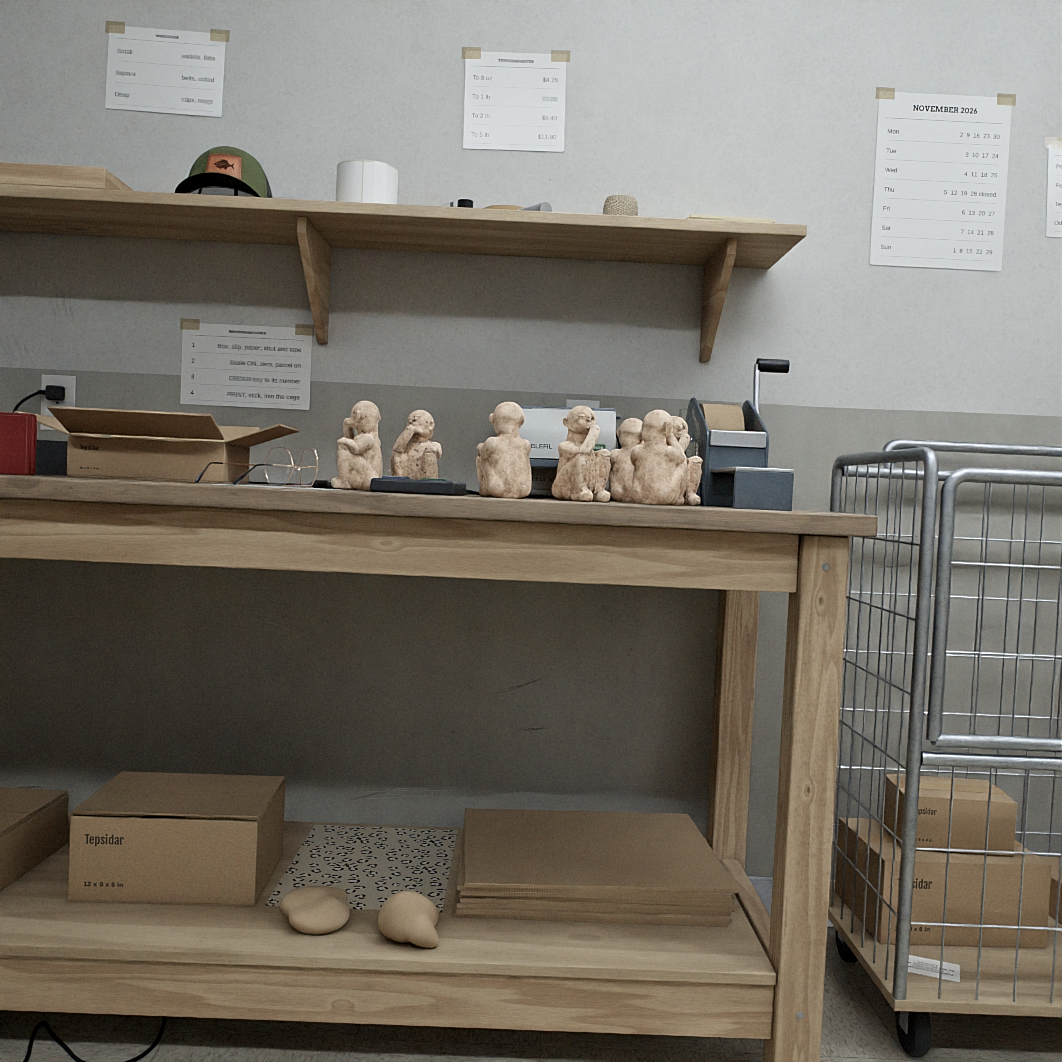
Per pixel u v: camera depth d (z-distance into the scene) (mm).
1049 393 2208
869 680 2229
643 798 2232
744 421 1988
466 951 1601
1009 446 2140
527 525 1551
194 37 2152
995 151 2184
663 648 2220
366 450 1669
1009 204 2191
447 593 2209
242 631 2206
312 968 1574
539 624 2214
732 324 2193
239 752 2217
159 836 1717
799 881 1562
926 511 1615
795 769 1555
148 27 2152
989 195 2188
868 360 2200
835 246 2190
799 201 2185
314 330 2182
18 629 2199
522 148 2171
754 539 1556
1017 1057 1745
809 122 2178
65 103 2156
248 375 2181
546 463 1705
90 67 2154
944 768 2239
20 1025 1702
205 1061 1623
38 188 1880
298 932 1640
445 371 2189
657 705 2225
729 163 2180
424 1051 1680
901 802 1918
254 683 2211
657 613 2216
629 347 2193
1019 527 2219
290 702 2214
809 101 2176
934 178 2185
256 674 2210
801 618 1546
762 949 1656
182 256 2172
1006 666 2231
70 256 2169
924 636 1621
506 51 2164
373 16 2157
